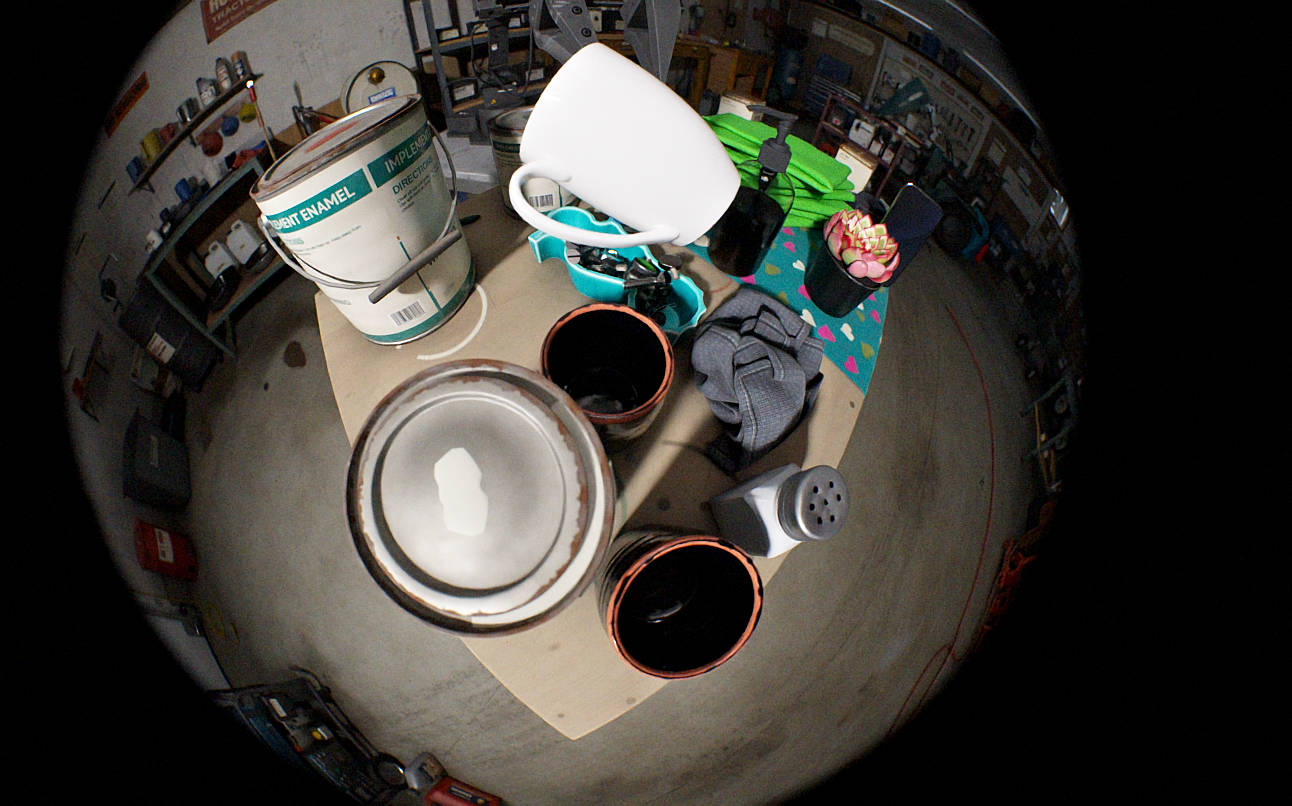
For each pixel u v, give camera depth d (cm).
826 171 28.6
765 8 218.9
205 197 63.9
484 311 29.0
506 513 8.9
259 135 88.1
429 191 20.3
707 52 194.9
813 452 19.7
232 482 72.4
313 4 56.2
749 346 20.2
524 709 41.6
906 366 96.8
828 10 196.0
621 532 18.0
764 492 13.2
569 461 9.7
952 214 133.9
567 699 10.6
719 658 7.1
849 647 35.4
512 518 8.8
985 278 145.0
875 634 33.5
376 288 19.6
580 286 28.5
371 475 9.2
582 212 31.4
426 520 8.7
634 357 21.3
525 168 12.9
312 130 108.2
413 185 18.4
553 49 13.1
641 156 11.8
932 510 54.4
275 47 60.0
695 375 24.1
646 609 13.9
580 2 9.8
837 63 251.9
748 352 20.3
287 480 79.1
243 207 106.8
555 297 29.8
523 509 9.1
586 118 11.2
